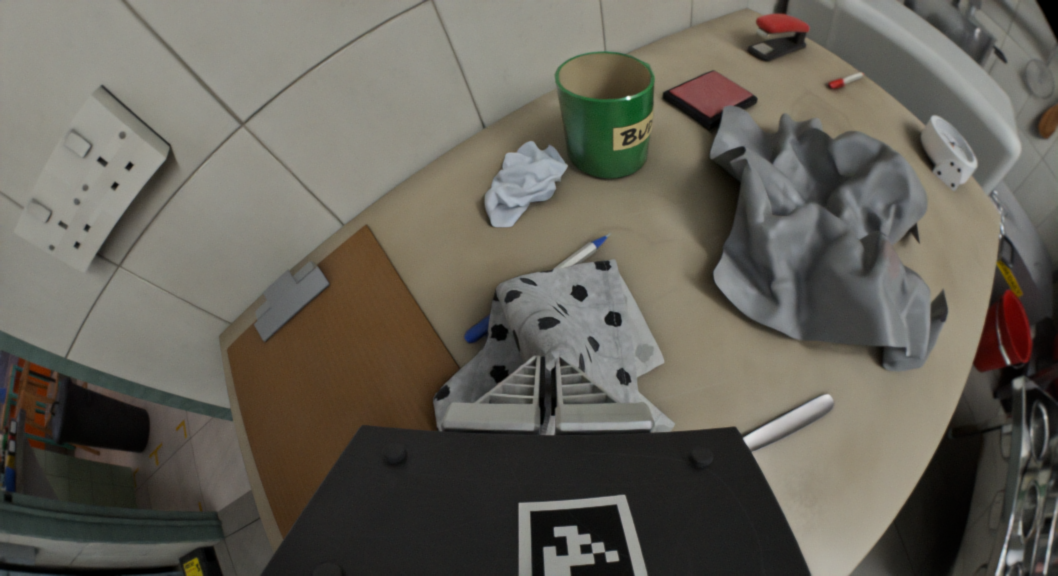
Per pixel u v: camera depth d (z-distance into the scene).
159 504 1.299
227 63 0.196
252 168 0.280
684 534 0.052
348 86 0.270
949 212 0.143
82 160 0.151
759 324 0.212
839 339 0.162
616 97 0.278
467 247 0.316
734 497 0.056
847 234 0.154
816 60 0.266
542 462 0.078
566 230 0.291
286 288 0.350
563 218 0.296
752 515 0.050
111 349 0.307
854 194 0.163
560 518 0.062
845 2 0.213
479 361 0.263
